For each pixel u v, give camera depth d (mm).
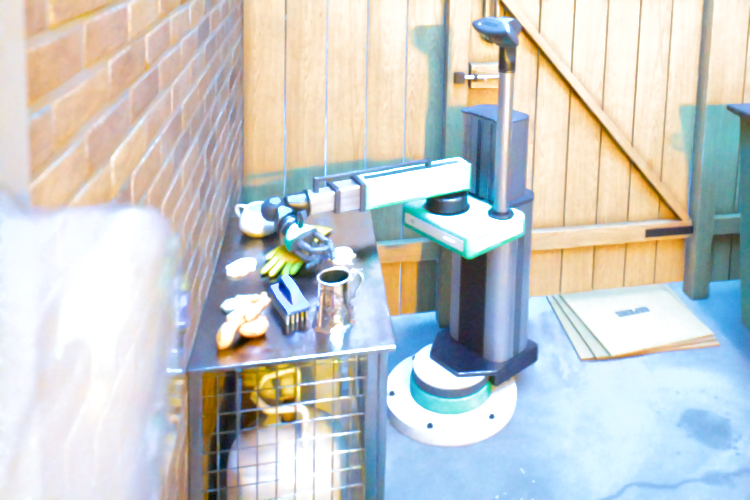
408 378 2604
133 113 1074
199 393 1581
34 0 692
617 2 3118
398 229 2980
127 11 1045
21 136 407
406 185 2302
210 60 1903
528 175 3105
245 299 1825
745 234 2827
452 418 2404
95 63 893
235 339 1670
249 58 2742
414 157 2962
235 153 2556
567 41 3078
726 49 3207
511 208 2459
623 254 3276
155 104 1238
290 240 2003
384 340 1689
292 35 2775
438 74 2947
